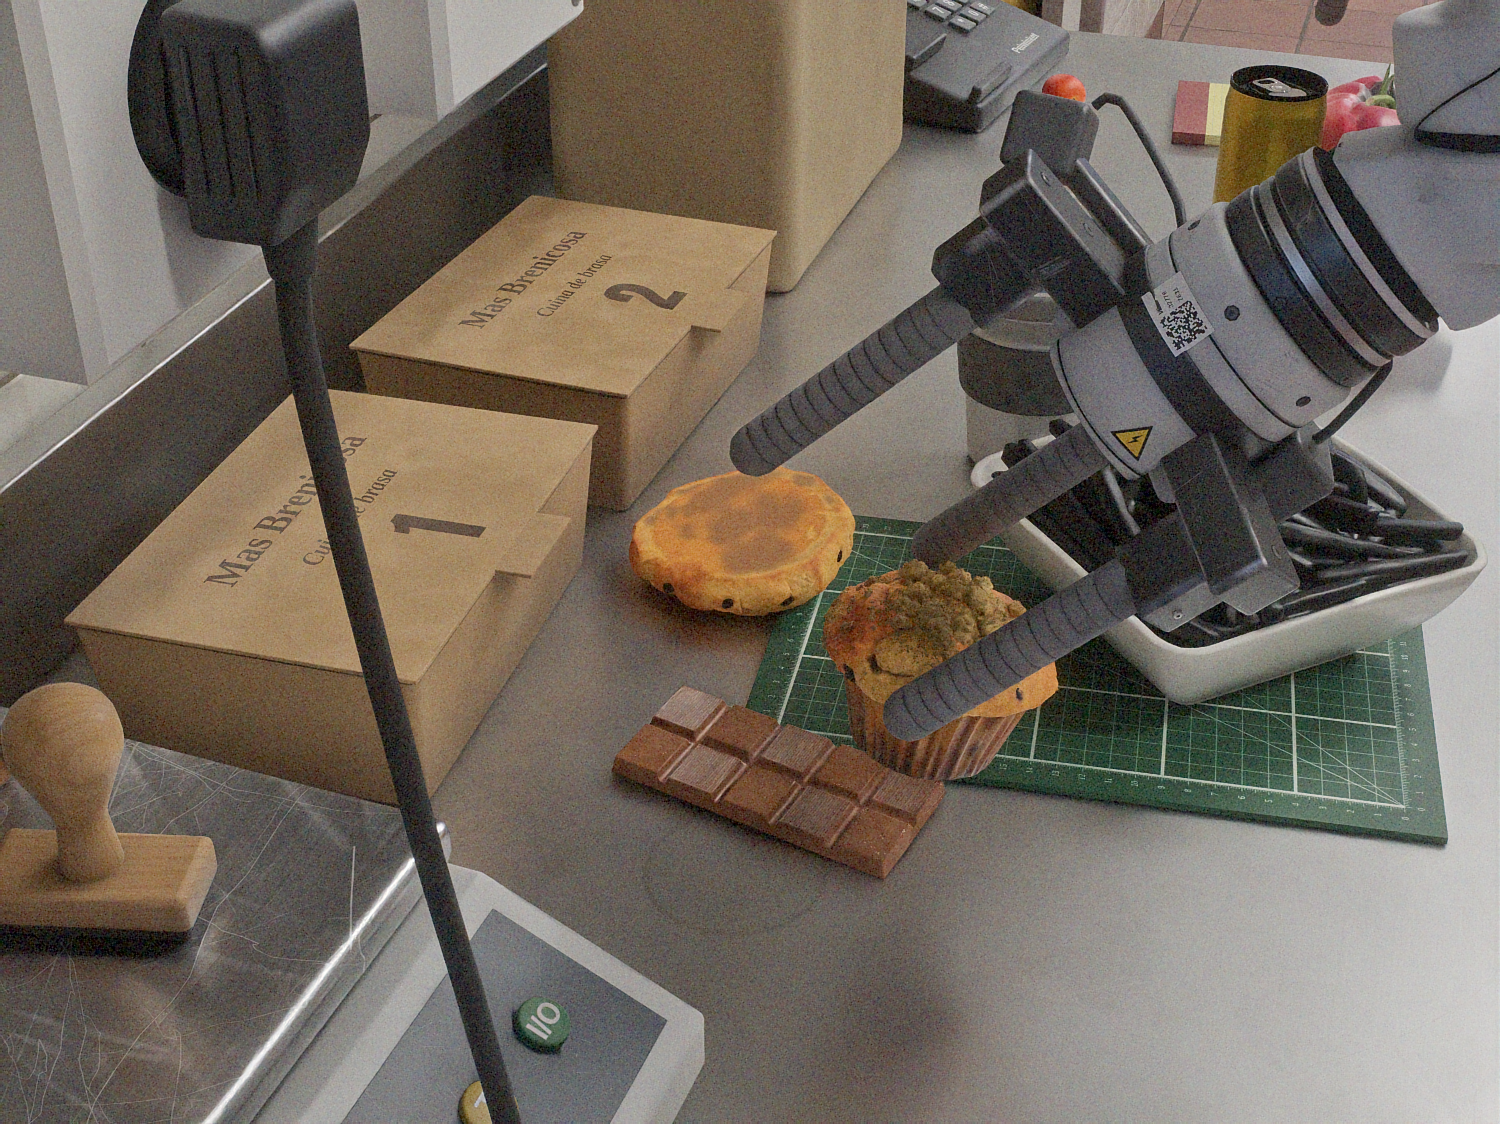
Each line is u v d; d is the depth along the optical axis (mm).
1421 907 699
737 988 666
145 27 345
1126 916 695
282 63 337
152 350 869
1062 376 570
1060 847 726
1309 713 788
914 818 728
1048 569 803
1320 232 530
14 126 326
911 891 707
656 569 850
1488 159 501
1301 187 537
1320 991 664
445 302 960
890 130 1282
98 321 346
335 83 355
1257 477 583
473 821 739
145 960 551
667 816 742
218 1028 529
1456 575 771
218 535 780
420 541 776
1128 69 1452
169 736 757
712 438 985
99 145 337
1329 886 708
